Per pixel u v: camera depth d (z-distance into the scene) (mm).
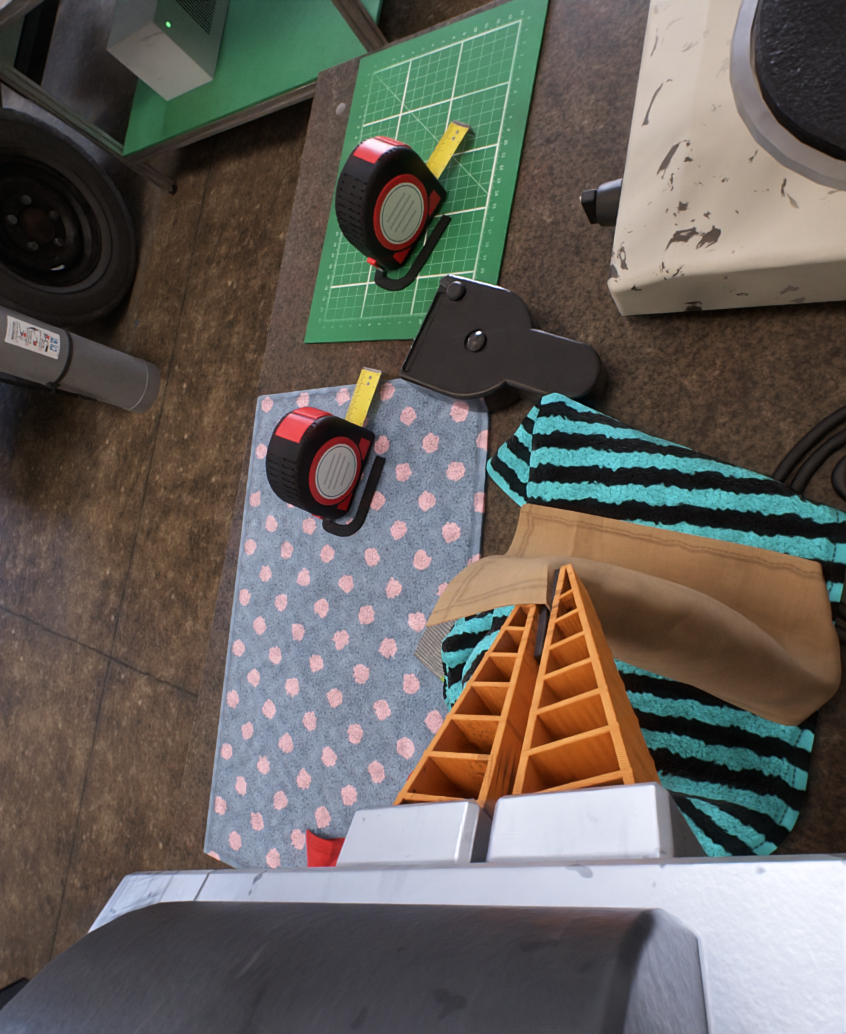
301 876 80
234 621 483
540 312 381
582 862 61
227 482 1876
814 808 269
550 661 120
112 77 2728
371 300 457
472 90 434
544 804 82
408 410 420
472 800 91
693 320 329
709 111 280
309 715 428
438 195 424
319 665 429
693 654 197
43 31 1986
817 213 250
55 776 2143
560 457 311
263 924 57
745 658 214
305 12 1644
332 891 75
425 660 380
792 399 298
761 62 260
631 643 179
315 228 508
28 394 2708
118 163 2574
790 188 257
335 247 487
